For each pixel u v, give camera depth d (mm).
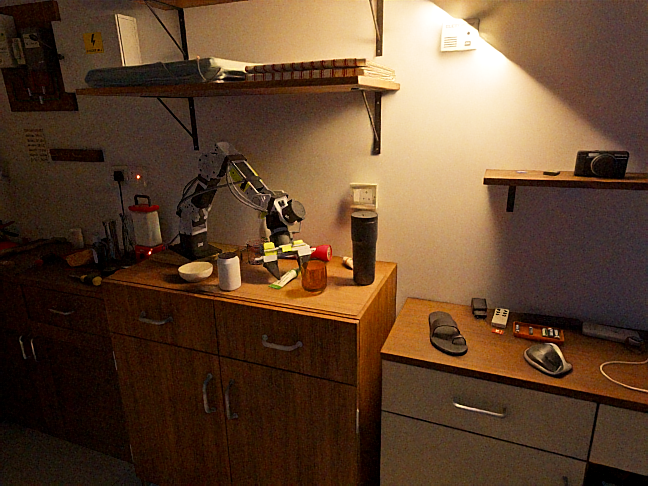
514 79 1237
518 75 1230
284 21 1437
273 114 1547
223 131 1645
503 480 1170
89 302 1580
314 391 1232
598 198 1243
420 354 1181
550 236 1319
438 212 1425
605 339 1239
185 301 1322
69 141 1960
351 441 1233
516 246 1364
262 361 1274
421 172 1409
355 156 1477
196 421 1462
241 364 1309
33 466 1852
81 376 1733
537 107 1235
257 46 1497
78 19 1632
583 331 1260
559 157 1250
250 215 1708
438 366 1143
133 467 1827
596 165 1106
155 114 1741
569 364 1101
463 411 1156
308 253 1389
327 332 1157
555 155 1252
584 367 1111
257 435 1370
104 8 1687
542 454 1107
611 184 1077
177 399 1466
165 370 1447
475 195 1366
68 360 1750
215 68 1130
